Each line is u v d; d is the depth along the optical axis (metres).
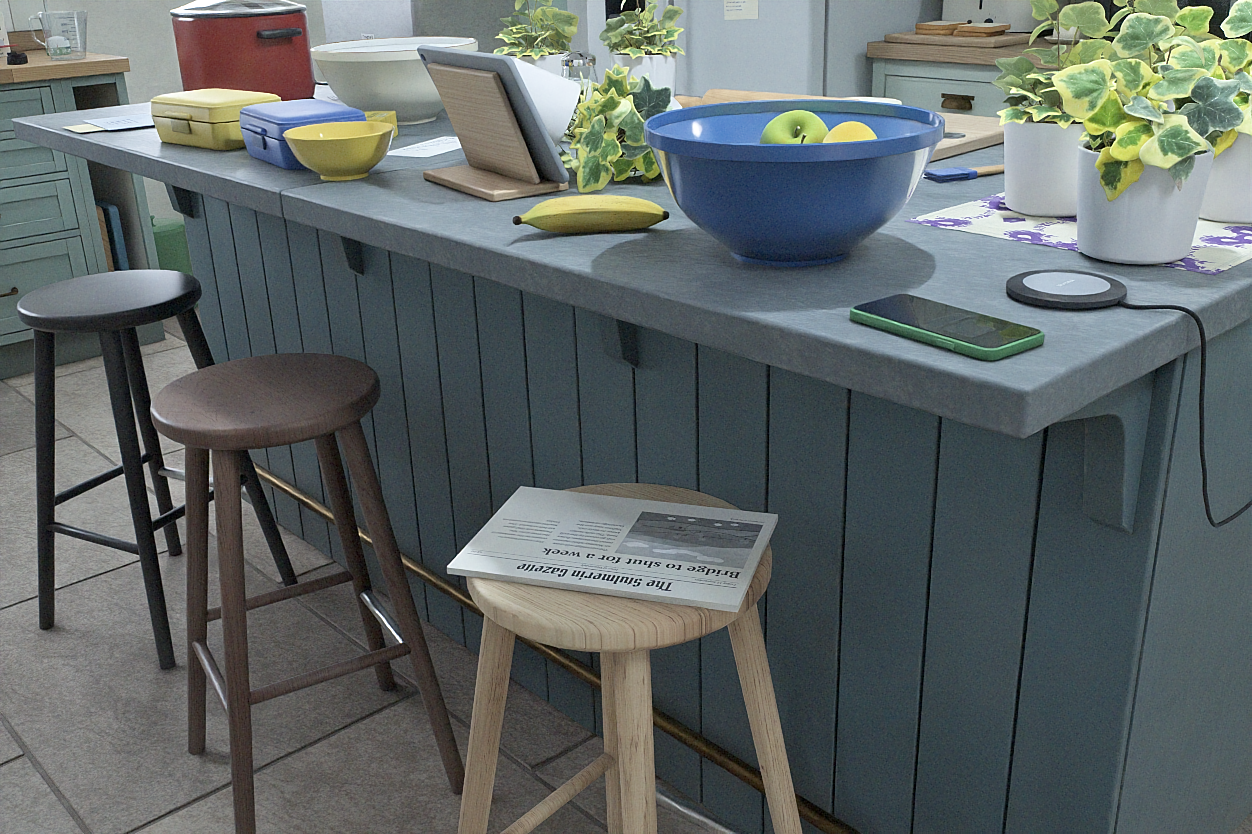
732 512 1.276
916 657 1.399
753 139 1.312
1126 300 1.040
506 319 1.825
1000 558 1.273
